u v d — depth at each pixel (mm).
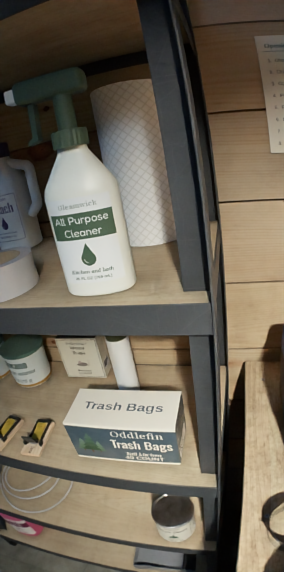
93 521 800
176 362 852
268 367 740
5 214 633
